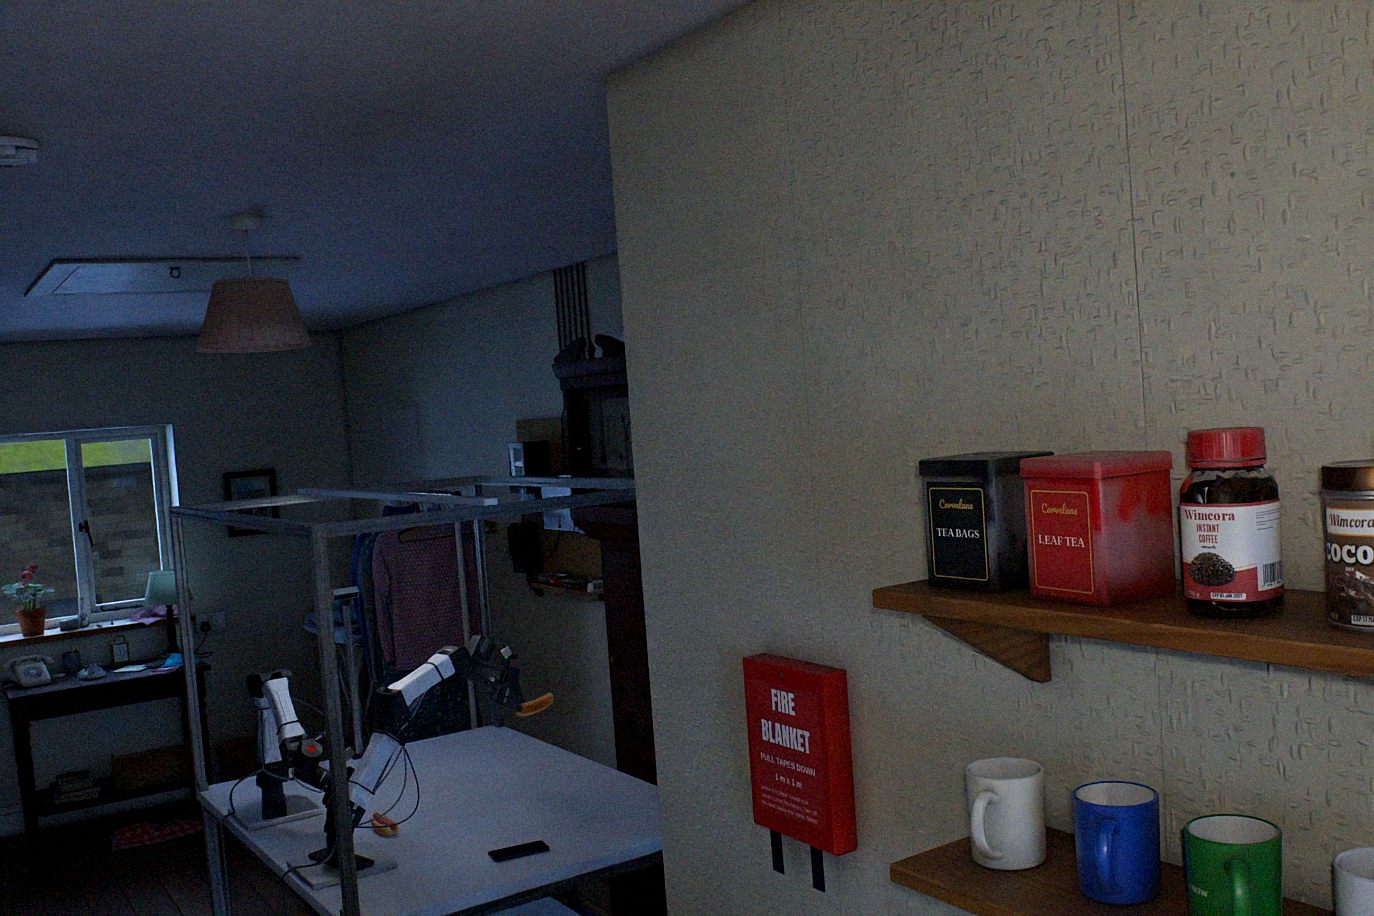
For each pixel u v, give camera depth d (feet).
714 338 6.104
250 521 10.460
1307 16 3.509
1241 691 3.872
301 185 9.091
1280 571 3.355
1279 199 3.633
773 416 5.763
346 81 6.427
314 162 8.337
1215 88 3.772
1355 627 3.053
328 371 22.853
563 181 9.747
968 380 4.733
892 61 4.923
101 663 20.573
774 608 5.880
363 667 23.181
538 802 11.966
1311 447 3.616
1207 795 4.003
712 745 6.422
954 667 4.921
